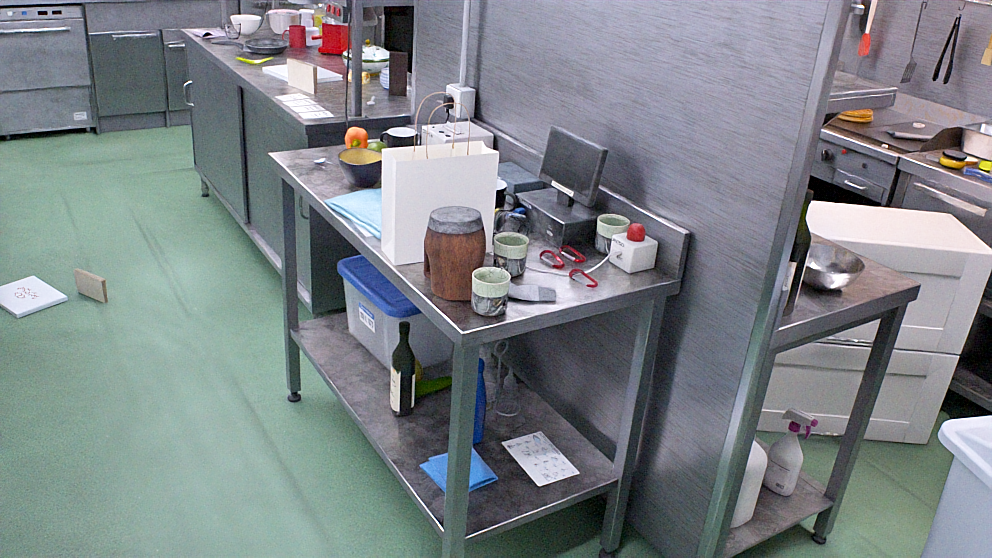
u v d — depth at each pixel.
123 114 5.415
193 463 2.588
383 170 1.886
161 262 3.813
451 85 2.626
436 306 1.750
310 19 4.022
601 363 2.302
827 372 2.848
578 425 2.453
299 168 2.449
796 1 1.563
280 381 3.029
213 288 3.626
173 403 2.859
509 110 2.470
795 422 2.316
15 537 2.248
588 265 1.988
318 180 2.371
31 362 3.011
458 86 2.617
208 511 2.405
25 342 3.127
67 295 3.474
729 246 1.822
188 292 3.577
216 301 3.525
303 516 2.419
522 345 2.644
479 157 1.886
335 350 2.687
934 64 3.597
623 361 2.216
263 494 2.489
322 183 2.351
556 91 2.257
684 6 1.807
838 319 1.931
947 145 3.225
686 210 1.916
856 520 2.569
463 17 2.521
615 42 2.019
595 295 1.849
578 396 2.426
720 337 1.894
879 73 3.830
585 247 2.082
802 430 2.907
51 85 5.114
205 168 4.319
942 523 1.785
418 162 1.823
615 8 1.997
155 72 5.413
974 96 3.472
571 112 2.217
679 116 1.881
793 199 1.652
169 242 4.010
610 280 1.923
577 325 2.368
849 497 2.667
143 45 5.304
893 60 3.759
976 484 1.682
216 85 3.839
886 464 2.837
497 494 2.125
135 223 4.181
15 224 4.068
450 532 1.932
